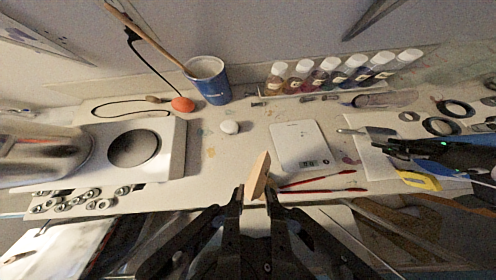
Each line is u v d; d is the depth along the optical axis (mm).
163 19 235
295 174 319
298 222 83
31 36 245
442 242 879
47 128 247
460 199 210
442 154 209
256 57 348
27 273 337
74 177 278
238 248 60
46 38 238
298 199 296
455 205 700
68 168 262
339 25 275
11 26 226
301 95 399
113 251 557
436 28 302
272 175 321
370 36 310
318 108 394
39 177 232
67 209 311
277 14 242
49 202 315
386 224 568
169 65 351
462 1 246
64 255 378
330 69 305
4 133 194
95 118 431
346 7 240
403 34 312
